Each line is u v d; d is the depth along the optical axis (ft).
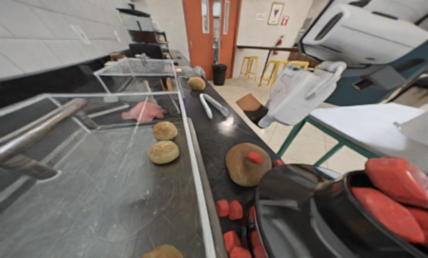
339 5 0.477
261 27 12.375
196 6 9.538
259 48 10.577
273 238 0.304
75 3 2.798
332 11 0.494
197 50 11.193
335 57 0.561
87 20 2.982
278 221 0.319
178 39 9.988
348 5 0.466
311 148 5.121
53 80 1.705
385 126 1.347
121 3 6.007
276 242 0.298
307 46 0.610
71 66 2.027
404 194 0.227
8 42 1.527
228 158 0.741
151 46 3.711
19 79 1.408
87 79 2.262
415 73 5.813
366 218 0.220
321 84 0.441
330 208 0.274
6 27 1.567
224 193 0.733
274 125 6.454
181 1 8.946
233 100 9.076
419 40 0.383
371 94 6.631
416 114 1.570
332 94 7.743
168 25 9.271
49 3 2.198
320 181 0.371
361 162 4.647
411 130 1.208
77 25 2.609
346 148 5.210
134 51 3.686
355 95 7.039
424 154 1.040
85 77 2.231
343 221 0.251
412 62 0.570
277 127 6.308
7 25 1.583
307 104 0.503
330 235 0.272
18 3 1.782
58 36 2.111
